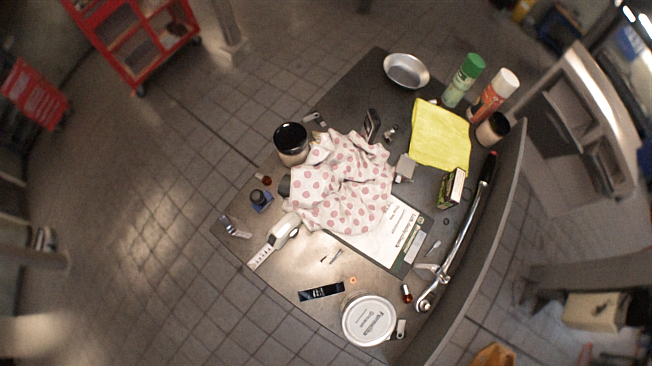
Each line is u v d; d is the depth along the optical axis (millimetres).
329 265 465
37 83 1007
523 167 1382
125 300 1131
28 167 1551
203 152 1488
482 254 385
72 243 1241
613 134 504
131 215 1341
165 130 1564
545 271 985
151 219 1333
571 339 858
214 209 1358
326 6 2056
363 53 1778
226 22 1554
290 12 2024
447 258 445
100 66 2029
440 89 615
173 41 1678
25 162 1575
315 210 493
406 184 519
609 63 1126
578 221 1240
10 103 1027
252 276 1229
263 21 1978
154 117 1615
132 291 1160
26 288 968
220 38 1914
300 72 1701
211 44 1889
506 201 401
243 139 1512
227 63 1773
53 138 1667
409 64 626
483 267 357
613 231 1137
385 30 1904
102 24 869
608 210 1234
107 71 1951
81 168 1487
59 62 1712
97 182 1432
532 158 1258
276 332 1122
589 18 1134
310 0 2112
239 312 1157
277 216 499
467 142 529
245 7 2112
